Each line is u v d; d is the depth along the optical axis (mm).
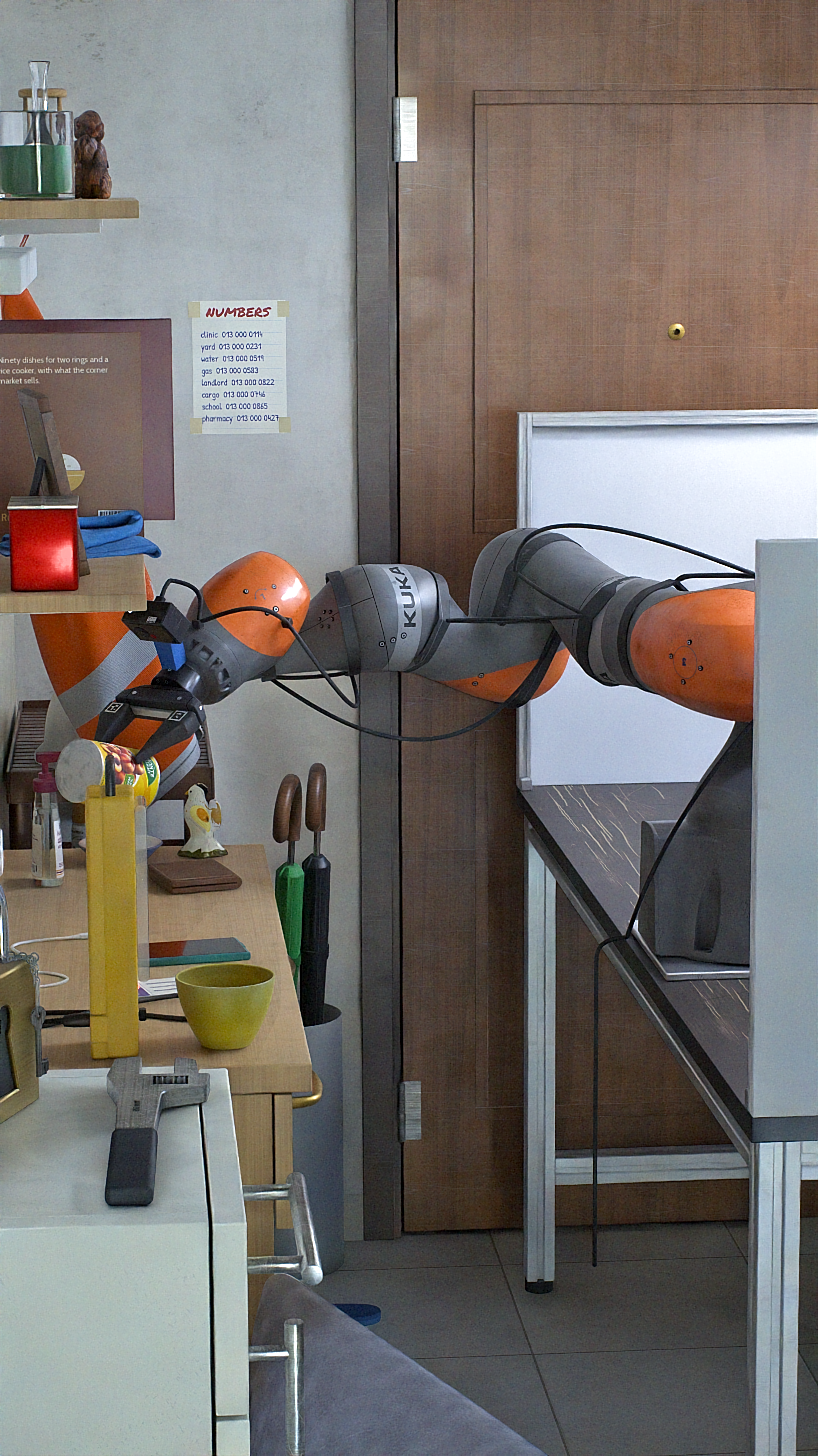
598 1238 5266
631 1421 4488
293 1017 3289
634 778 4934
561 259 5023
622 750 4924
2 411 3701
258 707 5099
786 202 5040
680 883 3781
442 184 4985
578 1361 4717
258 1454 2810
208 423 5013
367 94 4940
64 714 4477
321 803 4785
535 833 4836
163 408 3944
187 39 4910
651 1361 4716
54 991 3399
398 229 4992
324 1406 2739
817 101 5013
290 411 5022
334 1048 5046
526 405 5057
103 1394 1664
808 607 3085
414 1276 5087
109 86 4911
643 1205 5304
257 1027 3168
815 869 3131
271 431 5024
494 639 4034
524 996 4956
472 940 5199
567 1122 5267
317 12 4921
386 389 5021
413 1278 5078
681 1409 4531
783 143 5023
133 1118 1795
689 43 4983
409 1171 5256
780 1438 3248
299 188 4964
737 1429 4457
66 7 4885
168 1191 1703
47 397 3354
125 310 4972
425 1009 5212
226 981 3224
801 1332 4832
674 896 3782
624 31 4971
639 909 3888
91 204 3182
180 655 3809
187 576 5052
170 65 4914
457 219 4997
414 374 5032
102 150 3566
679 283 5046
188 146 4938
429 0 4935
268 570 3884
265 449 5029
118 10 4893
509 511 5084
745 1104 3207
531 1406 4544
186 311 4981
